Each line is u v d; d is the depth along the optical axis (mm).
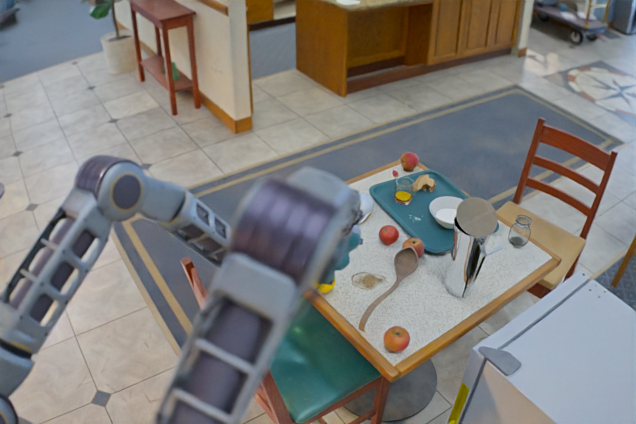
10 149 3697
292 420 1589
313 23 4249
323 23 4134
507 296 1571
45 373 2165
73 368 2202
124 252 2815
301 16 4357
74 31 5903
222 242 1162
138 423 2011
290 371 1676
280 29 5634
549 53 5392
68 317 2437
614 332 1310
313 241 574
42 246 890
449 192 1981
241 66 3558
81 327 2393
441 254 1719
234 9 3292
